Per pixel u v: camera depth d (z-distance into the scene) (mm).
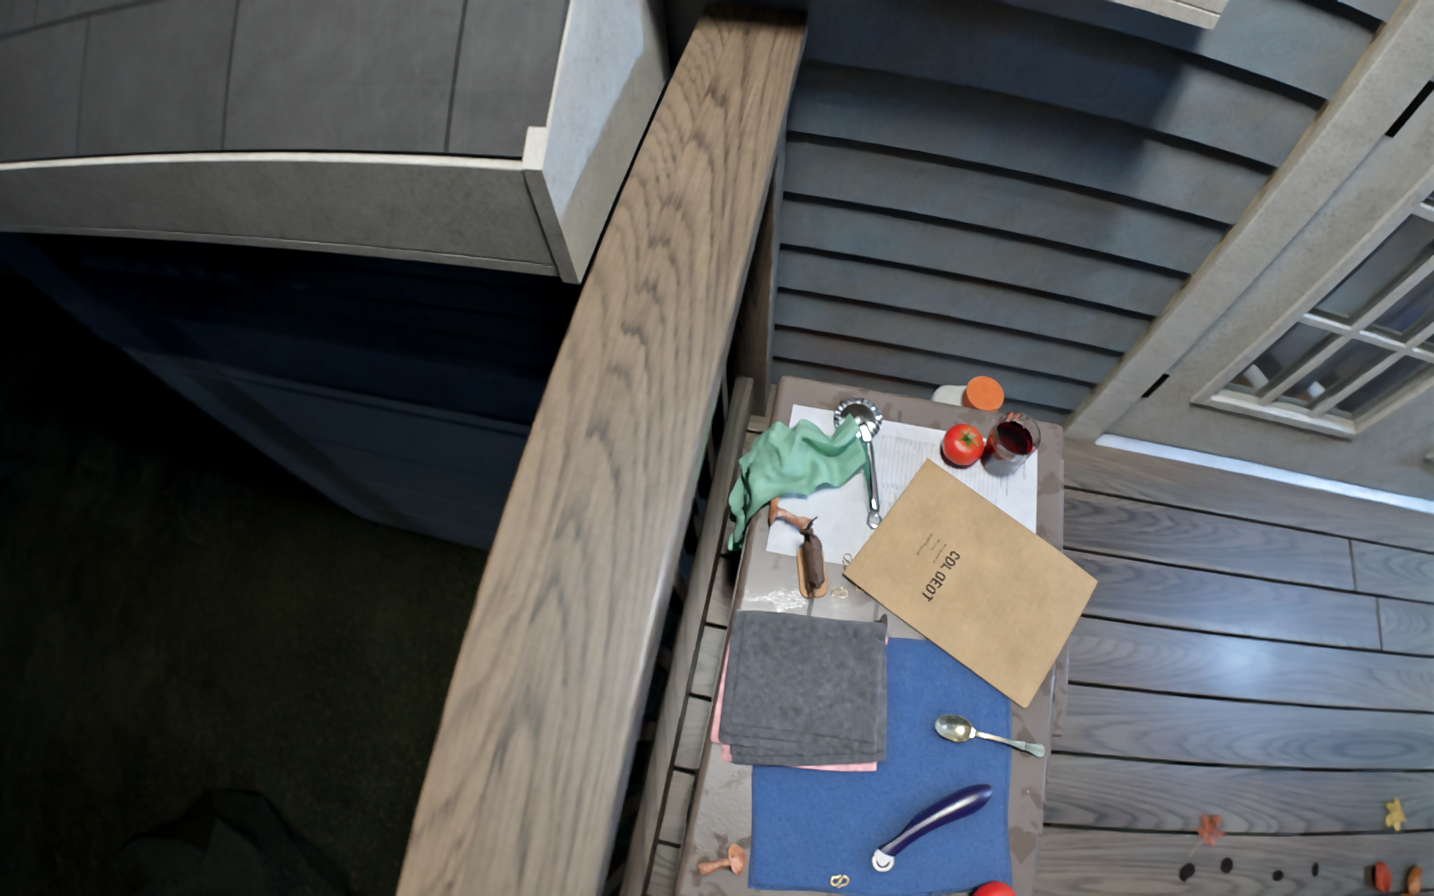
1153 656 1308
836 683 776
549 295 1450
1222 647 1307
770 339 1313
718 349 527
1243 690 1263
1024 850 709
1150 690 1281
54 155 620
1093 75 724
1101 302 1092
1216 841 1130
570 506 473
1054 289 1095
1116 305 1089
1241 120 708
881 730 759
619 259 566
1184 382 1271
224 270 1587
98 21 566
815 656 790
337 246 715
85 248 1606
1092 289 1072
